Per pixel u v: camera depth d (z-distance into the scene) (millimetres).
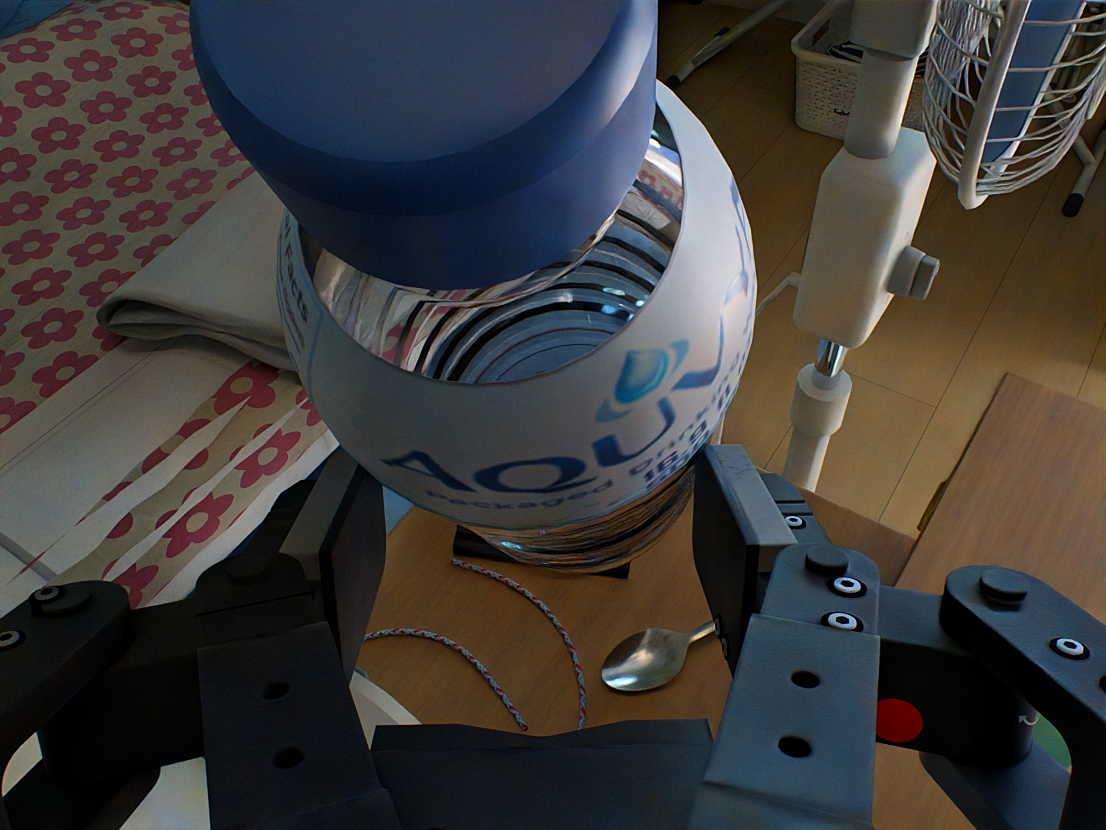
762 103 2210
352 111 59
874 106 543
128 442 702
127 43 1215
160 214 1033
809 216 1910
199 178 1074
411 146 58
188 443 699
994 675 99
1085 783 84
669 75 2318
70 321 918
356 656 129
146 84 1183
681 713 462
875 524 532
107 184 1075
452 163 58
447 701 472
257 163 62
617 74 60
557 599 509
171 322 768
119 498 666
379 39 60
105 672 98
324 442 738
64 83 1154
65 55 1180
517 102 58
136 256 984
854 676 80
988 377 1588
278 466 706
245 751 71
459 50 59
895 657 102
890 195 551
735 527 121
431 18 60
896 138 564
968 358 1620
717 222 99
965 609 99
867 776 68
